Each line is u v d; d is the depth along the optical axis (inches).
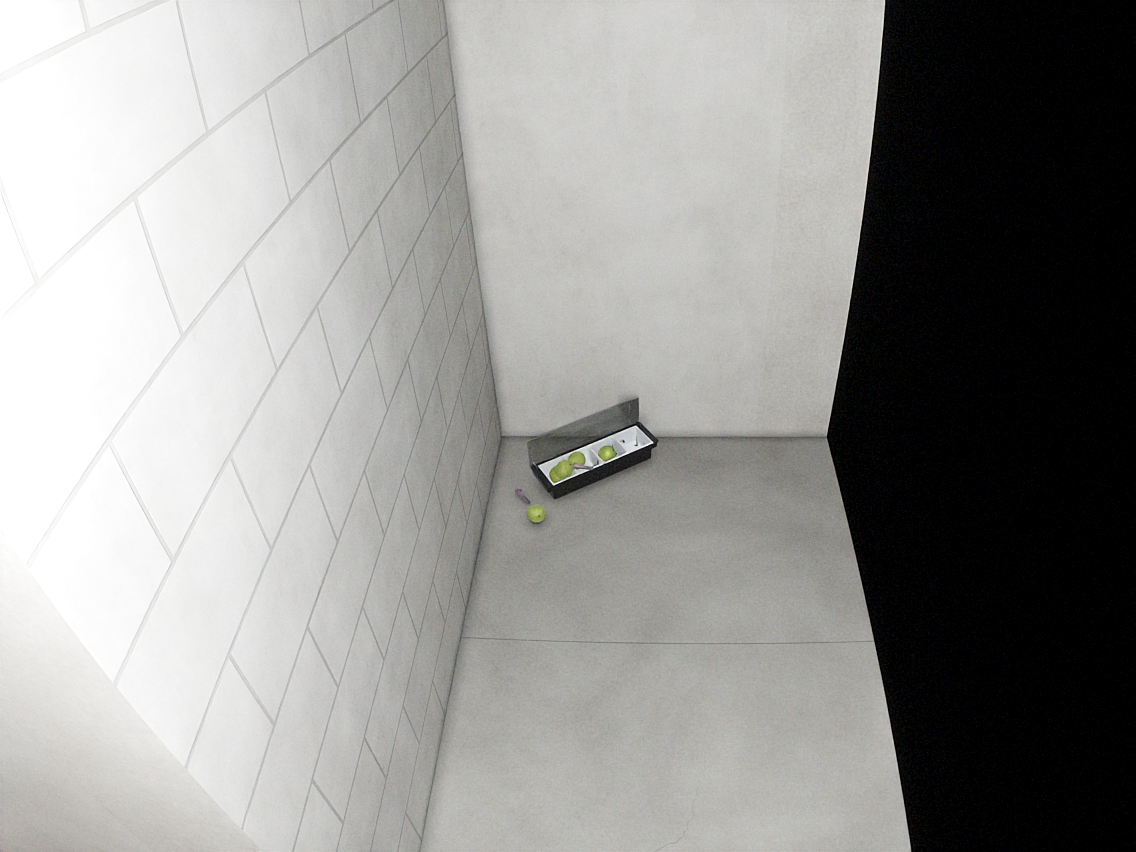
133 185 32.50
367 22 61.97
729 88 91.16
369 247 65.75
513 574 107.27
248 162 43.68
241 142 42.61
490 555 110.16
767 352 115.39
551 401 124.50
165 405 36.21
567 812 80.49
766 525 111.02
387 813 67.83
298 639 51.34
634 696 91.43
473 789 83.16
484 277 111.19
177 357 37.23
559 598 103.63
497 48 90.23
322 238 55.59
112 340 31.73
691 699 90.51
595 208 103.16
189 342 38.34
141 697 32.94
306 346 53.38
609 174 99.91
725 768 83.18
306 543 53.28
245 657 43.71
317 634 54.62
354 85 60.18
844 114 91.58
